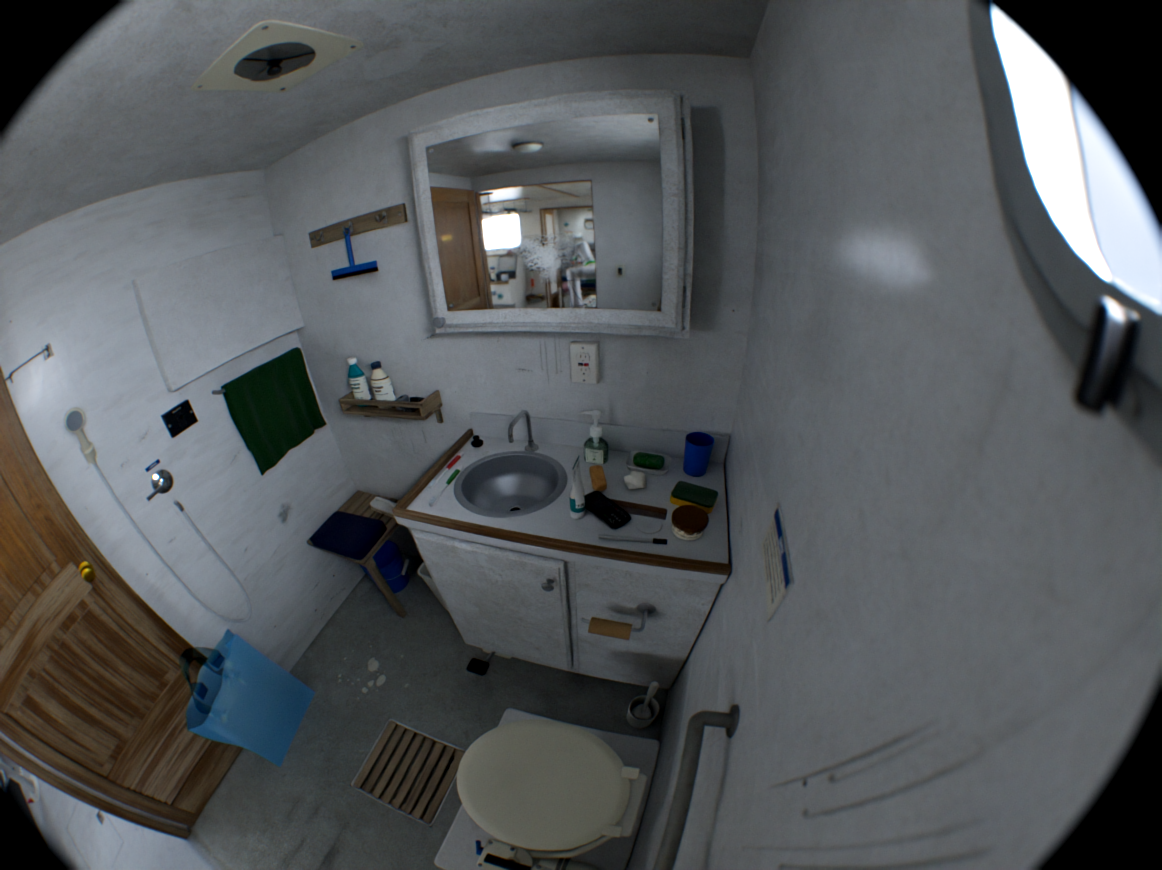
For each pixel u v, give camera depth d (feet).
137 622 2.139
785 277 1.668
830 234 1.018
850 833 0.336
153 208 1.790
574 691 4.251
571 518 3.016
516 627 3.685
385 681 4.356
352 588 5.731
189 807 1.830
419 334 3.692
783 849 0.501
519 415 3.470
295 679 3.814
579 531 2.888
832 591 0.908
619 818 1.903
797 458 1.443
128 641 1.985
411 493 3.285
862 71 0.412
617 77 1.808
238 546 3.663
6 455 0.859
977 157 0.221
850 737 0.543
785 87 1.019
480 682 4.400
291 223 3.219
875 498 0.767
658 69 1.684
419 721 3.889
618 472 3.490
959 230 0.361
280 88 1.254
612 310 2.544
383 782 3.129
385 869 2.122
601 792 2.089
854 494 0.890
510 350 3.522
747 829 0.747
